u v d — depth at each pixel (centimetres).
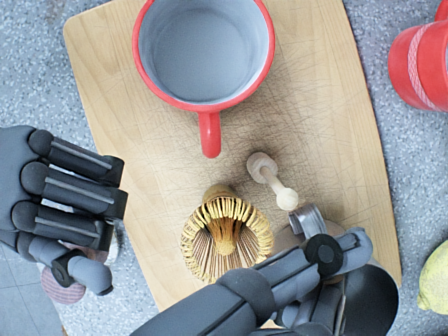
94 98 30.7
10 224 16.1
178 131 31.7
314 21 30.9
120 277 36.0
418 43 28.5
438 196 37.0
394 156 35.8
